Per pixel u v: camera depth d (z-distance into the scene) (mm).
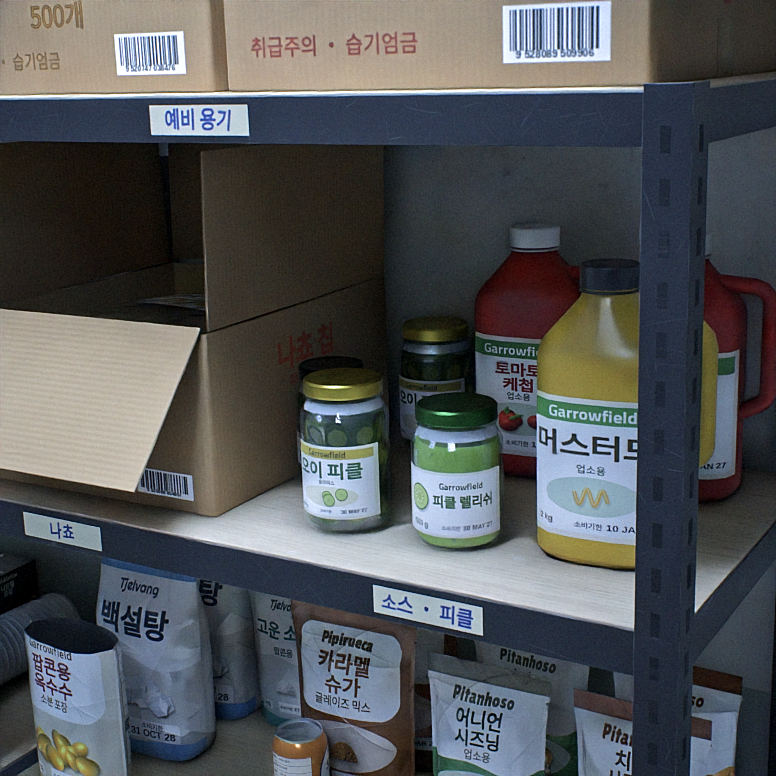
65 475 1266
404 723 1527
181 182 1709
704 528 1261
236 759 1688
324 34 1119
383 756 1529
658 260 966
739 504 1323
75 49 1280
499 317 1388
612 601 1104
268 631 1728
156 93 1232
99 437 1271
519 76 1037
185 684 1654
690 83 923
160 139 1184
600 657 1074
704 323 1117
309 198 1414
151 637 1647
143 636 1652
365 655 1516
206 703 1687
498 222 1540
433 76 1076
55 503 1394
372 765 1534
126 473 1235
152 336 1304
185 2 1197
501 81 1046
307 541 1262
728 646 1515
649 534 1022
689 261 954
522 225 1399
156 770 1668
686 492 1006
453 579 1160
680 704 1051
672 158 943
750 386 1429
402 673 1510
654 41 983
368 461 1257
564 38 1011
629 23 983
